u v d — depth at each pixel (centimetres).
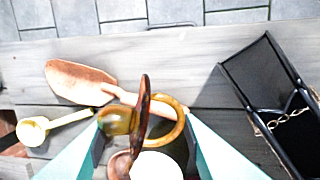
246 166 9.8
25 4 138.5
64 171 10.0
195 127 13.2
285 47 31.5
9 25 146.5
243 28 32.2
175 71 36.8
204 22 114.0
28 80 45.8
